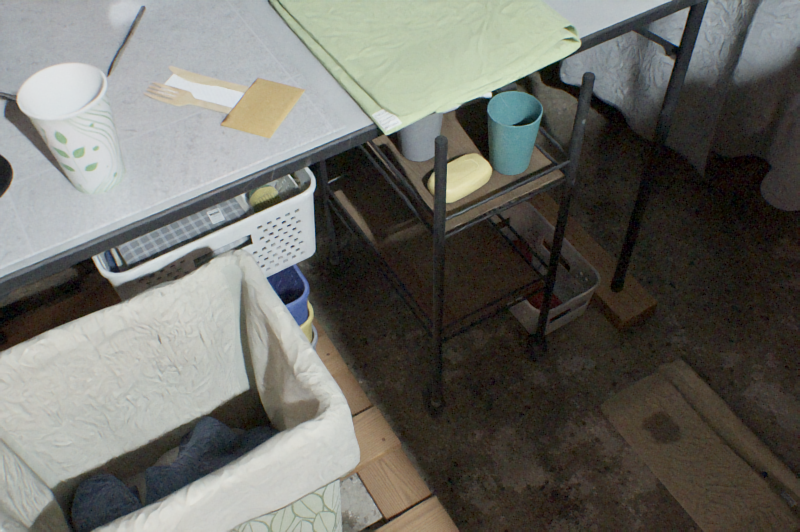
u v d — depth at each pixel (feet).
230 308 3.230
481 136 4.079
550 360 5.202
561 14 3.286
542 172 3.771
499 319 5.408
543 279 4.591
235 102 2.963
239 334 3.370
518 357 5.221
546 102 6.760
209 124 2.902
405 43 3.107
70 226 2.611
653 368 5.149
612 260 5.532
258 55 3.145
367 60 3.071
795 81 5.287
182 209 2.683
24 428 3.031
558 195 6.099
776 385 5.055
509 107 3.840
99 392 3.120
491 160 3.900
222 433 3.469
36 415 3.010
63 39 3.235
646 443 4.804
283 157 2.802
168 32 3.250
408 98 2.917
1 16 3.343
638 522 4.534
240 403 3.686
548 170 3.778
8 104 2.994
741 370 5.127
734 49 5.022
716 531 4.478
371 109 2.919
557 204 5.865
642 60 5.610
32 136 2.882
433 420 4.954
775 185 5.424
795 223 5.878
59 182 2.736
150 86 3.006
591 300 5.453
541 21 3.056
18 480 2.876
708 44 5.193
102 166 2.616
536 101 3.745
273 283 4.835
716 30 5.094
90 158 2.565
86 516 3.291
